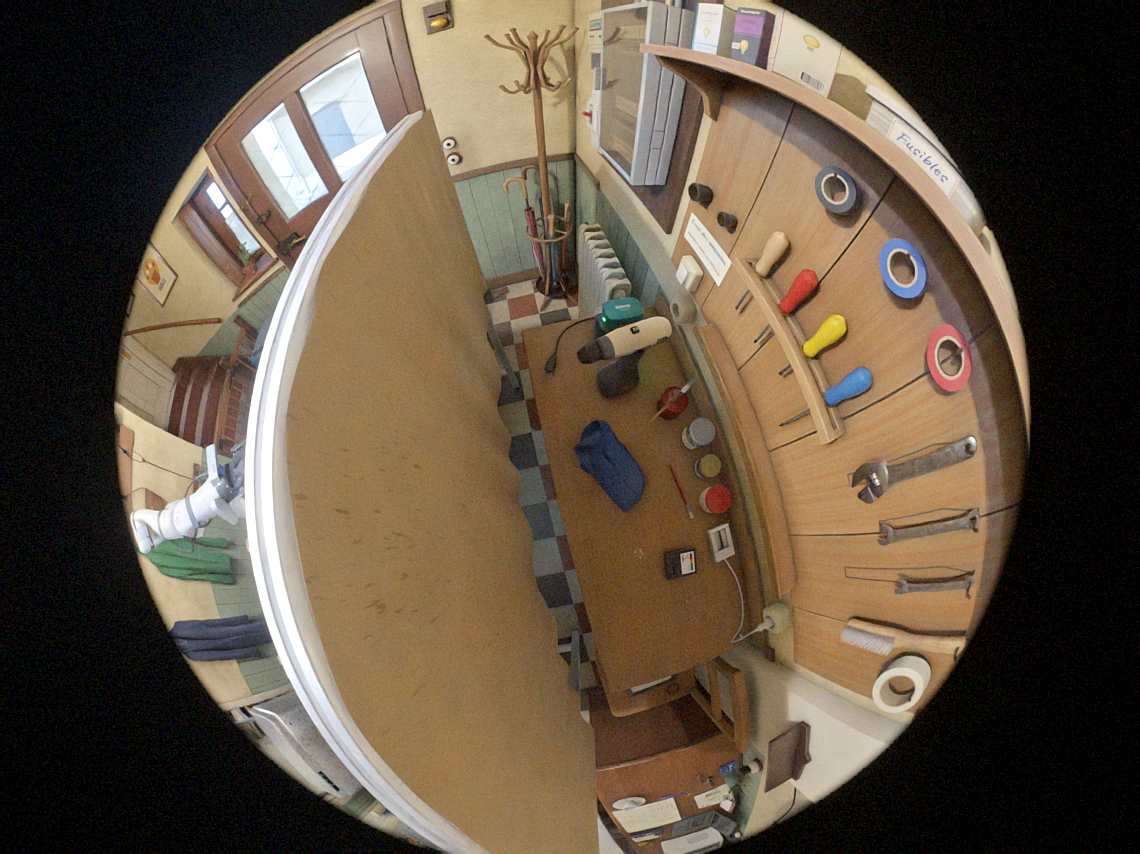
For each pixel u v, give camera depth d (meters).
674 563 0.655
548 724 0.276
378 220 0.200
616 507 0.716
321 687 0.056
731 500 0.682
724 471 0.701
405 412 0.230
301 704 0.501
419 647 0.140
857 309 0.227
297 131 0.370
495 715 0.166
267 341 0.117
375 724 0.061
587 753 0.358
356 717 0.054
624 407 0.798
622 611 0.629
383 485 0.179
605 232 1.174
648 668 0.568
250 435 0.097
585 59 0.516
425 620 0.160
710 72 0.183
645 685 0.844
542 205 1.331
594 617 0.626
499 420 0.700
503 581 0.381
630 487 0.662
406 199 0.276
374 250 0.197
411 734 0.075
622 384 0.759
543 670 0.373
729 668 0.544
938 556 0.099
